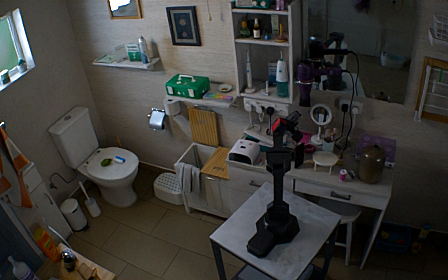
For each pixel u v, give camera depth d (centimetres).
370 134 192.5
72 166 263.0
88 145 273.5
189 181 234.4
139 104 266.8
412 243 209.7
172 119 260.2
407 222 217.8
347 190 168.7
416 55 151.3
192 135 255.6
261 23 171.5
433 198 195.5
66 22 240.6
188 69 224.3
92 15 231.1
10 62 212.8
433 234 211.2
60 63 246.1
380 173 162.5
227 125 239.2
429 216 205.3
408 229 217.8
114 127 301.1
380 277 199.0
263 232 149.7
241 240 153.7
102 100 285.7
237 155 196.5
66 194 277.5
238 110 226.9
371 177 163.2
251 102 195.2
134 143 301.4
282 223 149.3
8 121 208.6
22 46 215.0
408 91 165.1
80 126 260.4
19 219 133.7
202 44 207.5
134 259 234.8
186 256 234.8
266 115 219.3
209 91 213.1
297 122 167.9
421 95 161.2
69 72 257.6
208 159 260.9
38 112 235.1
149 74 242.4
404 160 191.1
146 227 260.0
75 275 136.2
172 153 285.2
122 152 270.6
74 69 262.1
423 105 163.8
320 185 176.3
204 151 257.4
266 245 143.6
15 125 215.6
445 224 201.9
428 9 133.5
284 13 152.7
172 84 208.0
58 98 252.3
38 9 210.3
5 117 205.3
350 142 196.1
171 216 267.8
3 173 109.0
